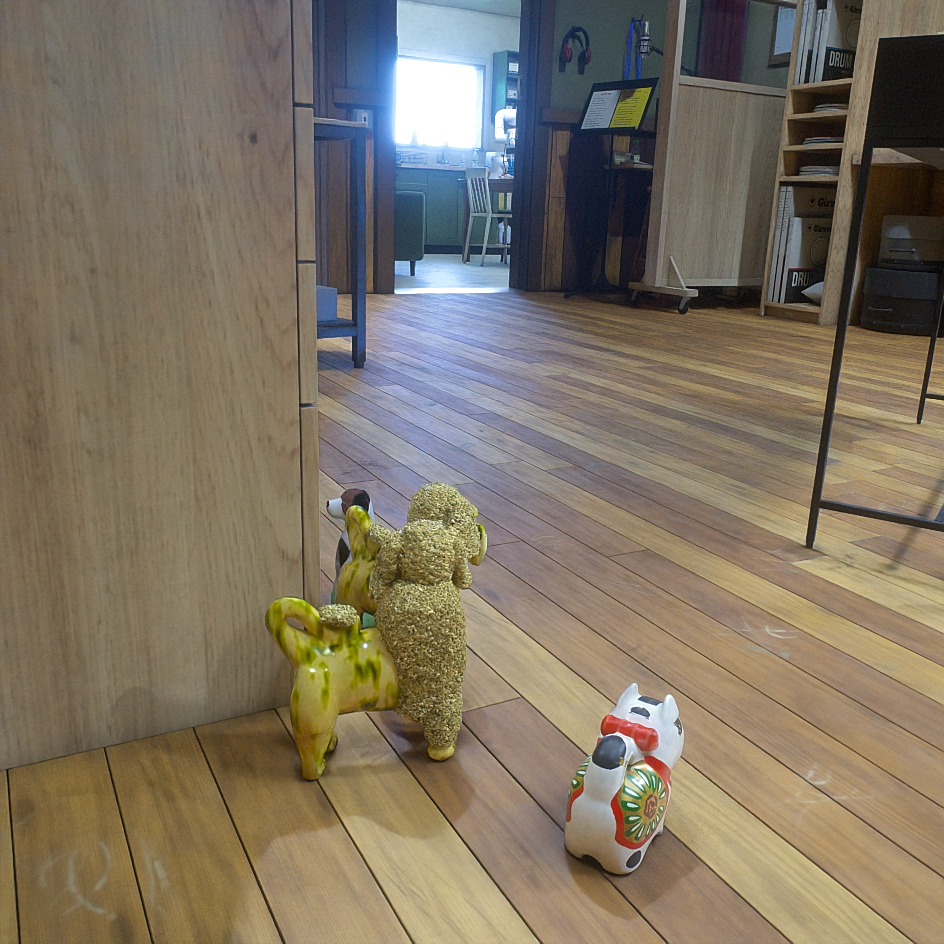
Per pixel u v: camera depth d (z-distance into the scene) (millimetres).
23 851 739
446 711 858
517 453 1991
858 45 4240
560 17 5452
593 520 1580
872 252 4593
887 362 3475
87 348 779
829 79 4483
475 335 3781
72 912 679
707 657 1107
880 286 4371
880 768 897
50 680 839
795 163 4765
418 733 925
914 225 4241
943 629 1207
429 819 796
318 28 4885
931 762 908
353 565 1046
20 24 695
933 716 993
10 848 742
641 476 1853
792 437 2231
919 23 4368
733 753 911
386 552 840
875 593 1315
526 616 1199
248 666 932
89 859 733
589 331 4041
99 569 834
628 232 6096
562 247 5882
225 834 768
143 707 890
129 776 839
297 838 766
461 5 9655
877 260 4502
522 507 1634
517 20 10152
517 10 9796
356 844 762
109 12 721
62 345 769
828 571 1391
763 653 1122
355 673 821
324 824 785
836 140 4465
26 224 733
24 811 787
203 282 810
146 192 769
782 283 4804
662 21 5792
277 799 815
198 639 898
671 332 4112
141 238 776
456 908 696
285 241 835
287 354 864
